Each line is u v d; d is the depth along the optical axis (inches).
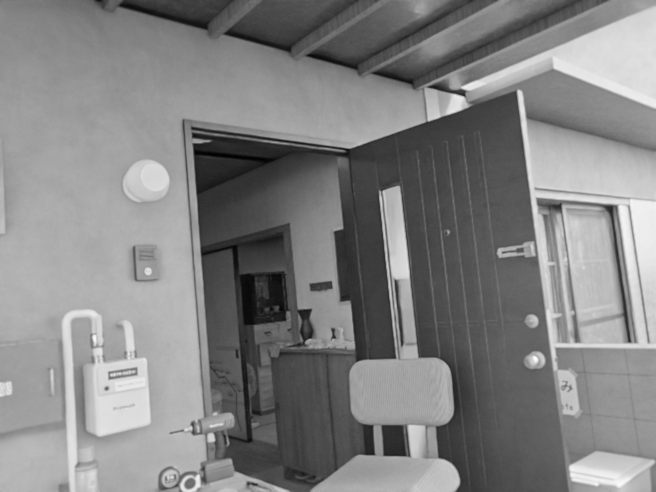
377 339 109.42
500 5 100.37
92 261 79.55
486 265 92.60
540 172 165.49
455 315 96.85
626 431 99.70
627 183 206.48
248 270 273.76
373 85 123.17
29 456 71.39
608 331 182.43
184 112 92.12
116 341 80.27
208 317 223.27
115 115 84.49
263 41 107.42
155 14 94.03
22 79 76.67
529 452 87.41
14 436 70.61
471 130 94.52
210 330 222.13
